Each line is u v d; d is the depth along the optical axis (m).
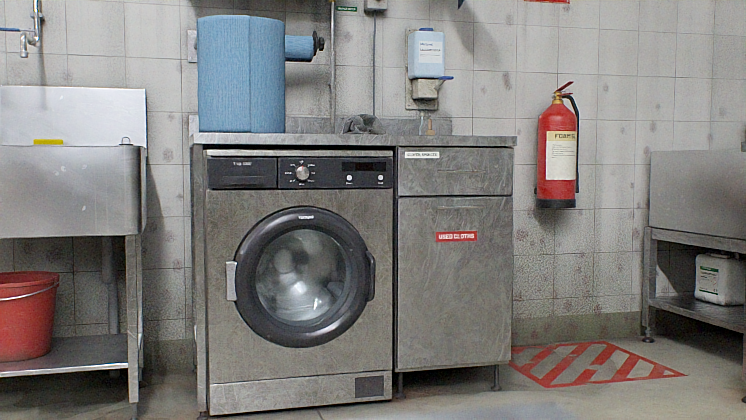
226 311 2.255
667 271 3.388
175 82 2.747
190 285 2.813
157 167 2.750
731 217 2.766
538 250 3.202
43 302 2.264
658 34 3.288
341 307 2.329
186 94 2.760
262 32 2.237
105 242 2.476
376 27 2.939
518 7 3.098
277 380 2.315
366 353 2.386
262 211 2.263
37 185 2.092
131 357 2.213
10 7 2.582
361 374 2.389
